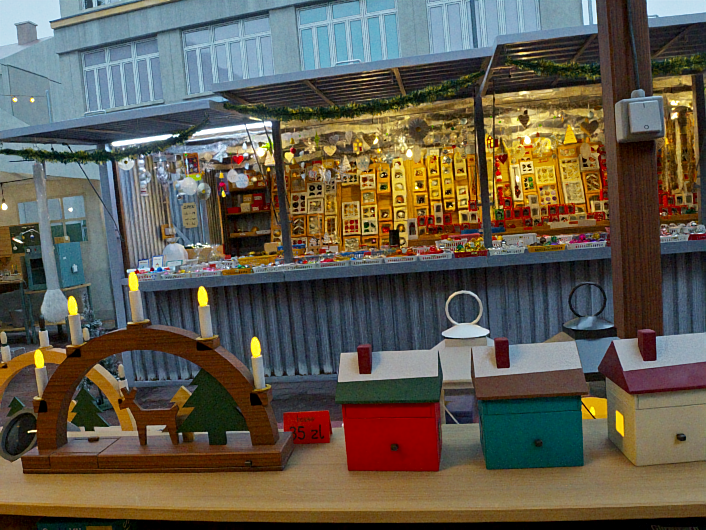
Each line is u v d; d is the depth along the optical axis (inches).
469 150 267.76
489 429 22.46
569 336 30.95
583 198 239.96
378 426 23.24
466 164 257.04
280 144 168.36
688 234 145.55
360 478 22.97
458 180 255.62
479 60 117.91
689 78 157.12
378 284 168.50
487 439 22.51
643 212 37.84
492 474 22.23
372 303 168.69
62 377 25.96
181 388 26.13
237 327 176.30
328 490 22.16
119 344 25.42
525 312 161.93
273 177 268.16
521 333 162.89
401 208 252.09
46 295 142.50
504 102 165.92
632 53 36.29
